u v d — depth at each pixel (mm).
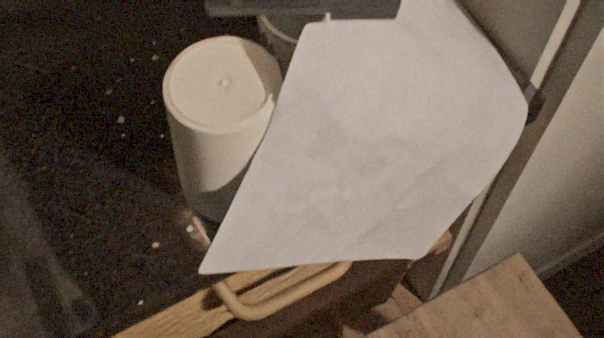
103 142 468
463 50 456
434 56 428
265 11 304
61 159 461
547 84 513
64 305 411
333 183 426
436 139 444
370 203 462
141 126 475
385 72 394
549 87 513
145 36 515
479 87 457
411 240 527
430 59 424
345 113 389
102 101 485
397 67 401
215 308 585
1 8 528
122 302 412
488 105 462
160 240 432
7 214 441
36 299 413
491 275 573
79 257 426
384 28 400
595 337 1315
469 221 721
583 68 474
